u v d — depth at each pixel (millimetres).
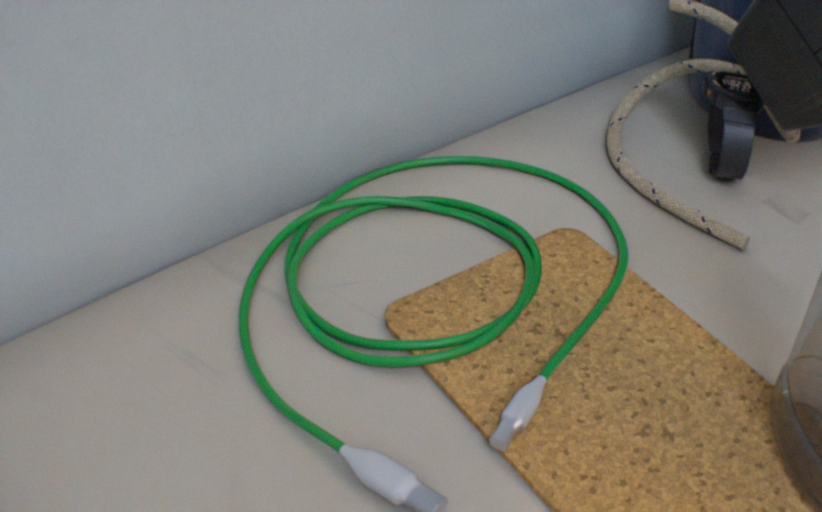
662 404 341
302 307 388
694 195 466
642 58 600
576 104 549
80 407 348
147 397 353
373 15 428
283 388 358
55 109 342
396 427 341
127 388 357
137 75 360
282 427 341
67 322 391
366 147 475
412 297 397
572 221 448
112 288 412
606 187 473
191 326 389
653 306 389
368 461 312
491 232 442
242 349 373
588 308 389
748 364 362
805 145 511
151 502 309
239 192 434
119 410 347
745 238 421
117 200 388
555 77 548
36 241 368
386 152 487
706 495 303
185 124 391
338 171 471
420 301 395
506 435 321
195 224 426
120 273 410
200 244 435
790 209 455
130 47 351
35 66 325
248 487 317
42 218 365
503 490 315
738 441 322
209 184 419
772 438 322
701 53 533
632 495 305
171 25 358
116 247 401
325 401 352
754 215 451
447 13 459
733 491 303
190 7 359
